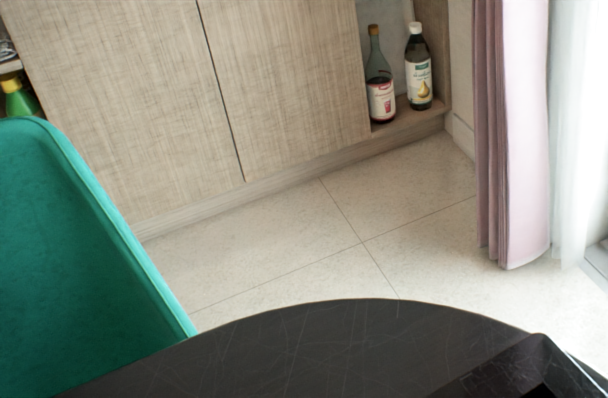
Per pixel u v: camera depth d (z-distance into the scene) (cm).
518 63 129.8
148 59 153.7
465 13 177.1
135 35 149.7
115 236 77.3
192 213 185.7
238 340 62.4
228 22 157.9
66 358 85.7
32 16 138.3
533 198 152.2
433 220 181.4
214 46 159.3
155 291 78.3
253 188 190.9
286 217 186.6
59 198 78.3
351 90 183.2
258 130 176.2
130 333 87.2
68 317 84.1
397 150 206.4
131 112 158.1
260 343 61.9
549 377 56.1
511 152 140.8
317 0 165.5
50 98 148.1
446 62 193.4
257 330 63.1
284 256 175.0
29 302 81.4
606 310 154.3
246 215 188.4
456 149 204.7
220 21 156.9
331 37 172.3
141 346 87.9
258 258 175.2
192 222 187.2
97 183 77.1
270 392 57.9
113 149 160.6
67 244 80.7
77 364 86.5
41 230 79.0
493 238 161.6
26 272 80.0
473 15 131.4
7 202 76.3
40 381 85.0
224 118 169.9
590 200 159.9
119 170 163.9
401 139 206.9
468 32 179.0
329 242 177.8
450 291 162.0
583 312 154.3
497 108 135.9
